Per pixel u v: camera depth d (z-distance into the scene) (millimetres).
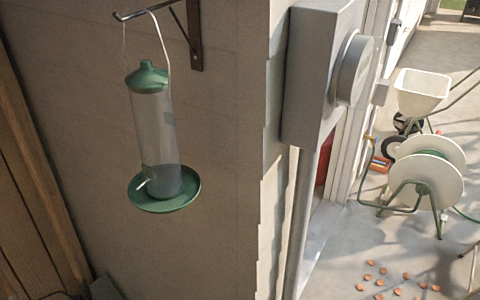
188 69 812
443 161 2070
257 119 783
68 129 1205
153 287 1530
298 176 1030
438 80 2834
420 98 2605
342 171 2360
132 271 1541
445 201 2190
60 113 1183
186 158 980
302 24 710
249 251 1046
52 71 1083
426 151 2286
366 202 2538
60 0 901
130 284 1630
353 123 2145
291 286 1315
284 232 1237
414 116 2750
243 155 859
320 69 739
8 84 1135
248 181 897
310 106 795
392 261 2142
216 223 1062
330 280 2036
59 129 1234
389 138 2805
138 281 1574
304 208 1087
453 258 2162
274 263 1253
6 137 1179
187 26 744
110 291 1678
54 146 1320
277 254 1231
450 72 4306
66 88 1089
